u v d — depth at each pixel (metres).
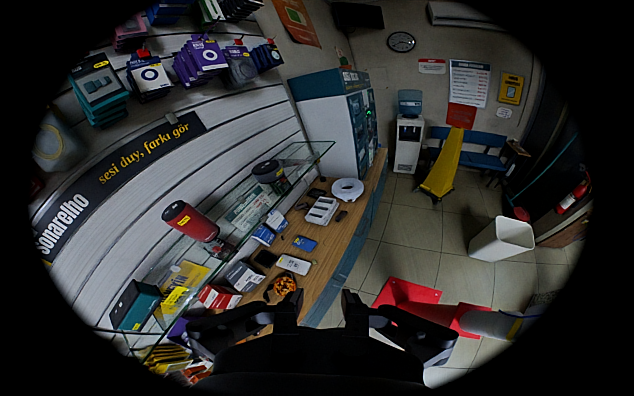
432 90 1.189
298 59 0.604
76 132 0.098
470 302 0.587
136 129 0.217
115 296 0.151
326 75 0.501
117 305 0.110
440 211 1.396
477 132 1.203
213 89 0.341
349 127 0.687
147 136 0.243
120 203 0.217
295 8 0.383
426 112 1.452
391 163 2.305
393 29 0.749
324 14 0.594
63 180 0.093
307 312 0.393
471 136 1.287
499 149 1.210
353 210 0.729
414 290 0.863
